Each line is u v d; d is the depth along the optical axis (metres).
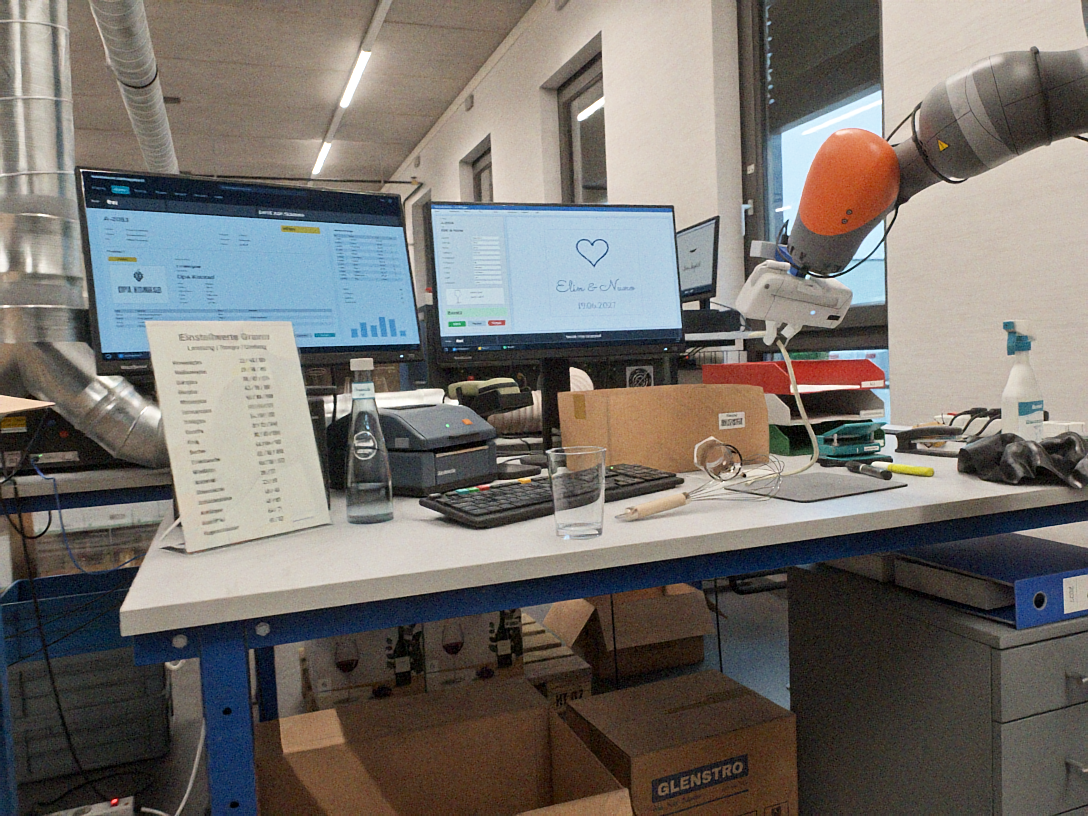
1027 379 1.653
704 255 3.432
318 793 1.612
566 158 5.873
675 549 1.027
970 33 2.544
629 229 1.798
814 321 1.356
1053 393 2.362
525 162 6.291
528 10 5.996
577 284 1.753
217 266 1.371
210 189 1.385
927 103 1.118
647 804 1.639
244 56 6.641
